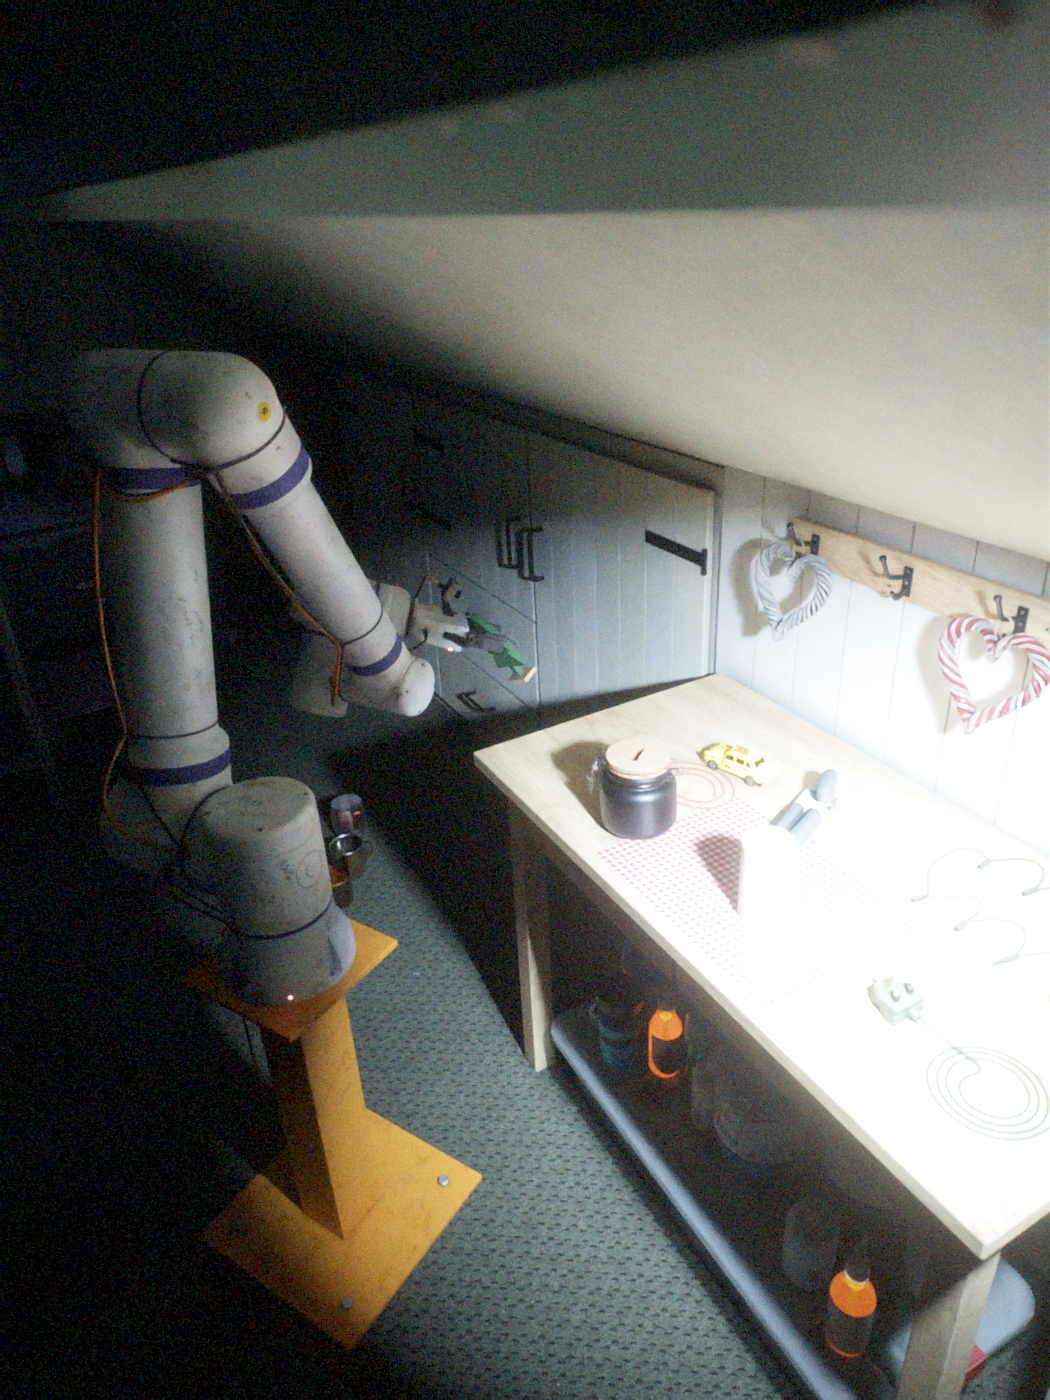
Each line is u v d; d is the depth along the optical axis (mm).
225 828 1302
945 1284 1021
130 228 2666
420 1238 1691
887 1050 1082
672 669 2078
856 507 1519
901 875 1347
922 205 198
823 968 1197
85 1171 1859
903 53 153
